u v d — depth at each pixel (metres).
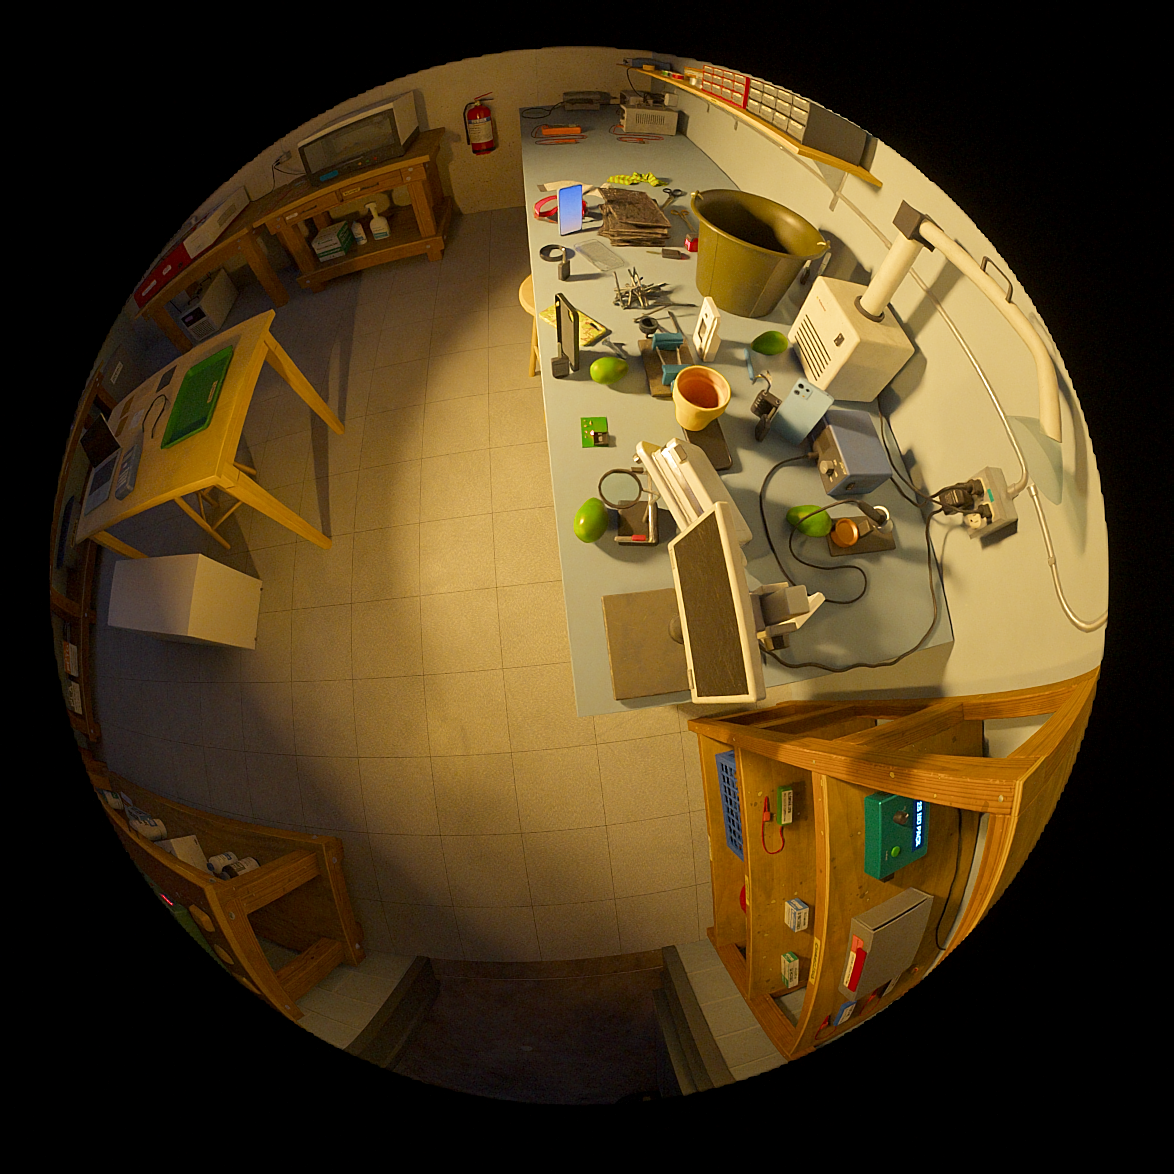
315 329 2.005
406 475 1.723
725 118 0.923
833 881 0.519
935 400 0.649
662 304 0.885
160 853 0.614
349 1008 0.724
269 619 1.559
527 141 1.234
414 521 1.667
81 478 1.559
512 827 1.366
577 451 0.780
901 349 0.627
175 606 1.149
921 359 0.654
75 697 1.117
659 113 1.135
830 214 0.742
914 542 0.736
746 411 0.808
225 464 0.981
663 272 0.928
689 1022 0.740
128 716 1.396
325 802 1.369
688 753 1.435
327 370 1.905
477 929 1.249
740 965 0.946
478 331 1.941
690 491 0.597
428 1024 1.078
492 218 2.264
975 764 0.298
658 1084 0.855
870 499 0.760
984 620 0.596
